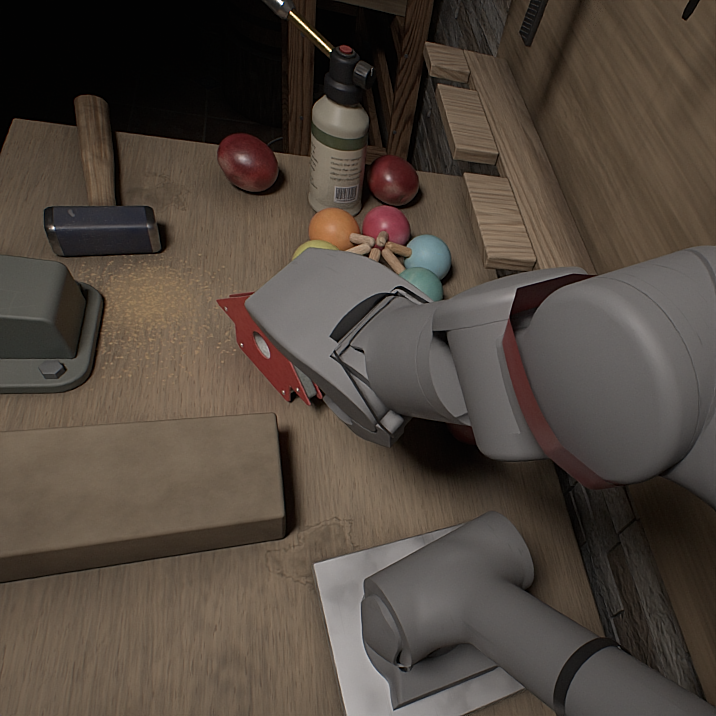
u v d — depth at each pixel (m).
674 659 0.489
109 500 0.442
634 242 0.461
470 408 0.246
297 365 0.357
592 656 0.297
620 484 0.201
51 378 0.517
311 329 0.348
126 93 2.071
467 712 0.472
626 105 0.467
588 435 0.179
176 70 2.233
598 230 0.512
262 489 0.483
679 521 0.417
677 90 0.408
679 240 0.410
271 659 0.459
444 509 0.579
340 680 0.456
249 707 0.437
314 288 0.363
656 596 0.511
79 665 0.420
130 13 2.347
